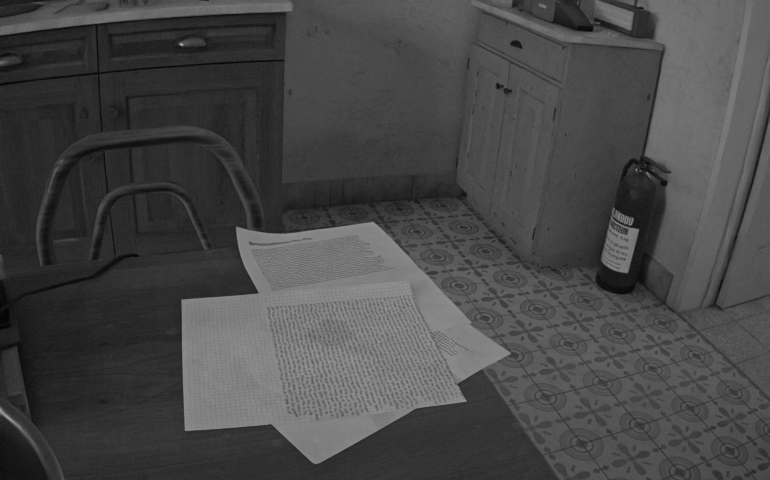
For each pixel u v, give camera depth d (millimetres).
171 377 655
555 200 2285
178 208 2057
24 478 400
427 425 629
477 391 679
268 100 1996
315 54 2479
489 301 2242
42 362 645
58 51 1694
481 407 657
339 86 2573
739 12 1787
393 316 786
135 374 652
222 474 548
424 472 574
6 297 656
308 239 939
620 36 2124
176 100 1900
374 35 2520
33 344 669
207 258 872
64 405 594
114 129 1865
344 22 2456
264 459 571
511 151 2433
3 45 1618
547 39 2137
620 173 2333
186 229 2101
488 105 2549
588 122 2180
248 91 1968
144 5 1763
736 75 1851
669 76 2156
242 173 1015
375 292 819
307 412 631
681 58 2083
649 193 2168
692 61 2034
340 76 2555
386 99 2665
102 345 686
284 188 2684
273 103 2006
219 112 1961
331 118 2625
